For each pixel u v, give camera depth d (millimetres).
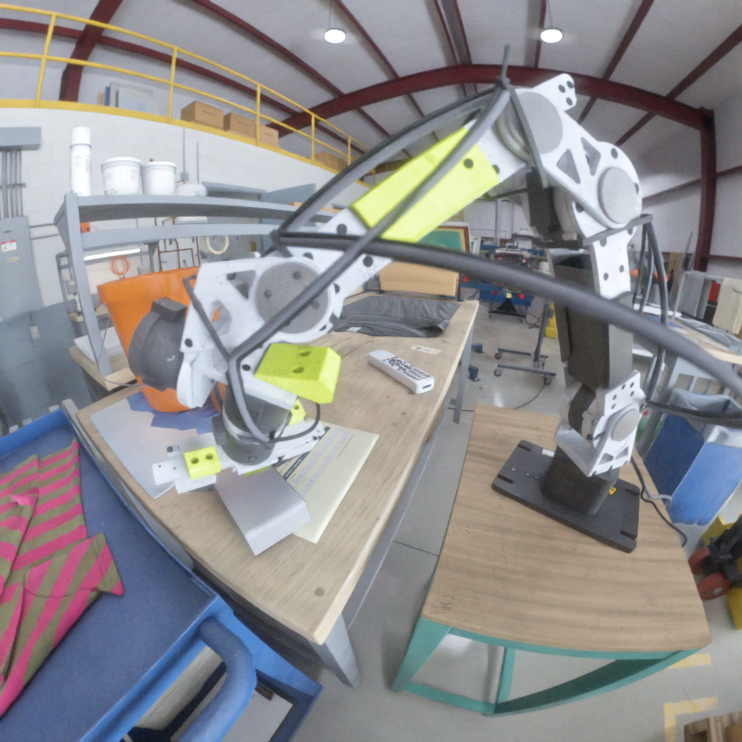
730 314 862
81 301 463
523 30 2712
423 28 3168
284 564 240
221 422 218
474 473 374
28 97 1407
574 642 147
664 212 4829
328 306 156
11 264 1054
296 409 311
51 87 1655
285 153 3705
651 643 116
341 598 218
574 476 274
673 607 136
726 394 882
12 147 762
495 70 3910
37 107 819
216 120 2791
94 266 1778
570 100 119
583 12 1805
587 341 216
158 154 2012
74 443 353
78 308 1604
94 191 1578
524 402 2126
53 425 394
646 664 128
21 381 1287
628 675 140
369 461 395
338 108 5497
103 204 455
